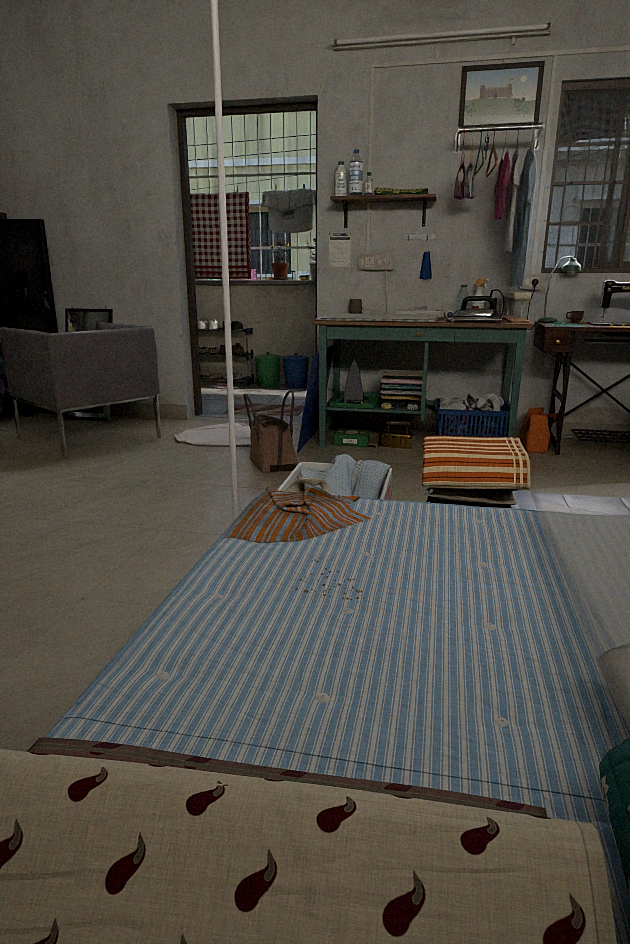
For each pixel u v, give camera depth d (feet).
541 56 11.367
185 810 1.726
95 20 12.785
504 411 11.802
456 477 5.679
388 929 1.509
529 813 2.107
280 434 10.621
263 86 12.505
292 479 6.703
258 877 1.617
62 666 5.512
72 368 11.505
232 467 5.385
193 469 11.177
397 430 13.735
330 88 12.263
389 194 12.183
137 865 1.675
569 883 1.504
